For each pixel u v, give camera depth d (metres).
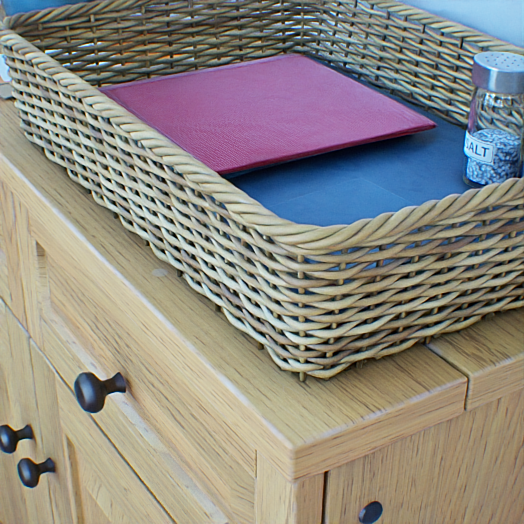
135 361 0.712
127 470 0.774
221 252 0.549
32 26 0.819
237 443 0.584
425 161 0.731
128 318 0.685
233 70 0.864
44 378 0.912
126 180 0.641
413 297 0.541
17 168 0.781
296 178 0.701
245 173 0.695
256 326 0.547
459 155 0.743
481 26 0.824
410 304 0.536
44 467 0.958
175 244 0.610
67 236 0.706
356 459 0.549
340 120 0.762
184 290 0.623
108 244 0.674
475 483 0.624
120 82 0.873
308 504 0.547
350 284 0.501
